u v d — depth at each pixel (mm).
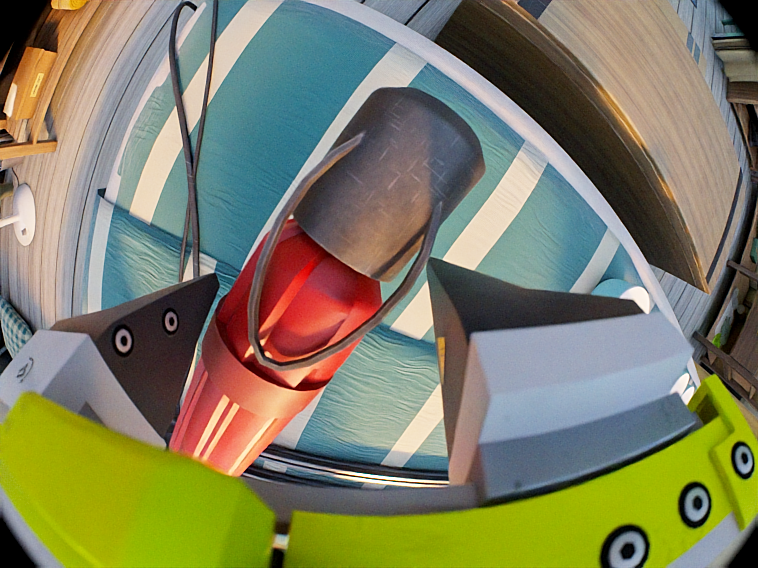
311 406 355
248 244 282
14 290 739
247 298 91
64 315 835
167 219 262
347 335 90
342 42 218
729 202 418
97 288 268
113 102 591
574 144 593
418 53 230
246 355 90
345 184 78
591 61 313
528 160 271
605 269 324
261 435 113
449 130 71
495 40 416
